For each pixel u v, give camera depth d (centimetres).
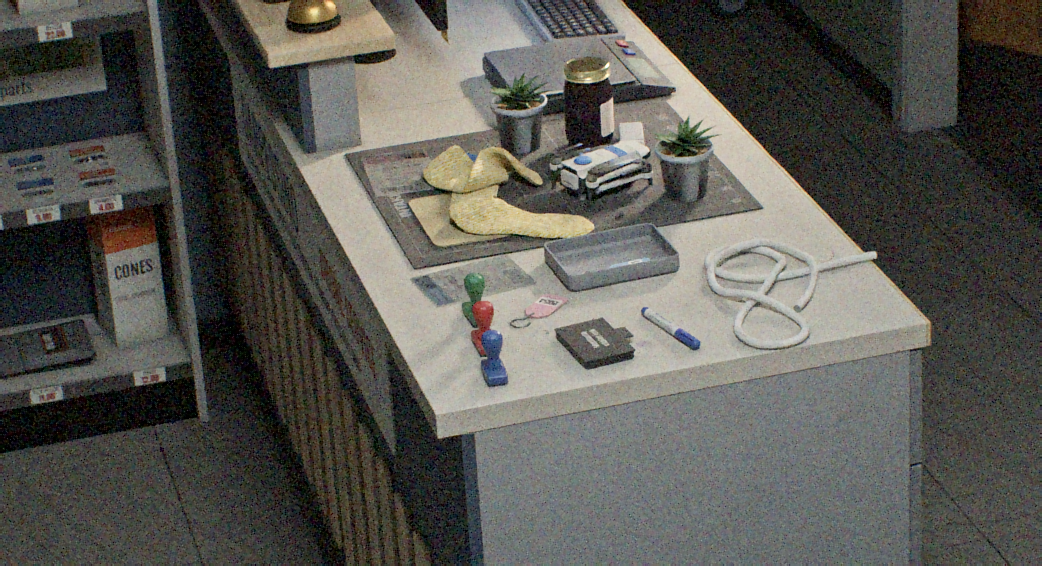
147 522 533.4
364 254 416.2
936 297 599.4
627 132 444.8
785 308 389.1
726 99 705.9
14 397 554.1
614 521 385.0
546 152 445.6
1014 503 520.9
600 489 382.3
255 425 565.6
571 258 409.8
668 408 380.0
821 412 387.1
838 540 396.7
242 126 520.1
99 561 521.5
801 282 399.2
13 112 561.8
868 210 641.1
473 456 374.5
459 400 373.2
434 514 401.6
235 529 529.0
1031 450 538.2
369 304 405.0
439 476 392.8
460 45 491.5
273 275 510.1
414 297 402.1
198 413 567.3
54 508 540.2
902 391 389.4
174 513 535.9
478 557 381.2
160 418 567.7
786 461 388.8
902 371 388.1
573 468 379.7
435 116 462.9
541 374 378.6
